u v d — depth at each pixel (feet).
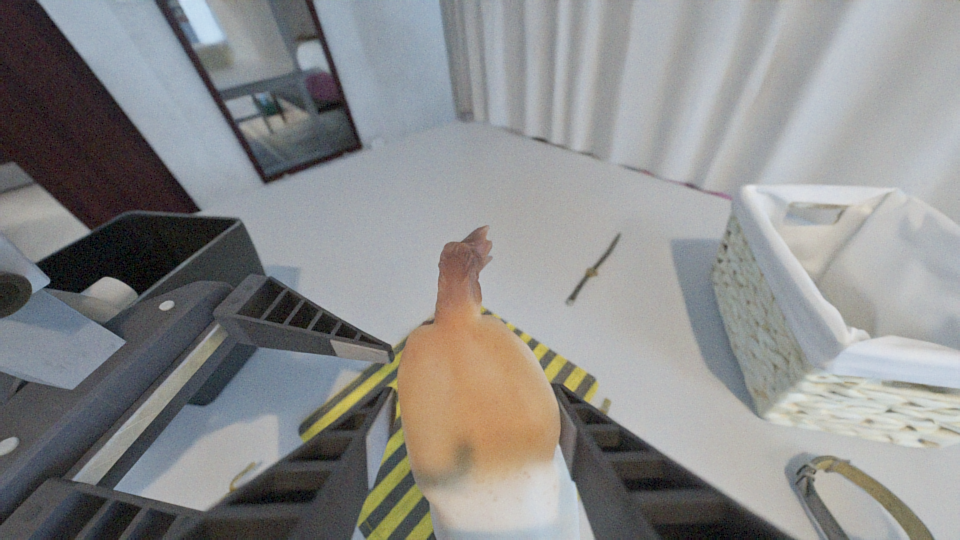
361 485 0.270
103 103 3.597
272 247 2.046
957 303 0.913
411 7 5.151
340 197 2.459
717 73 1.774
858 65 1.409
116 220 1.334
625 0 1.921
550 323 1.429
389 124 5.771
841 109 1.513
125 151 3.868
